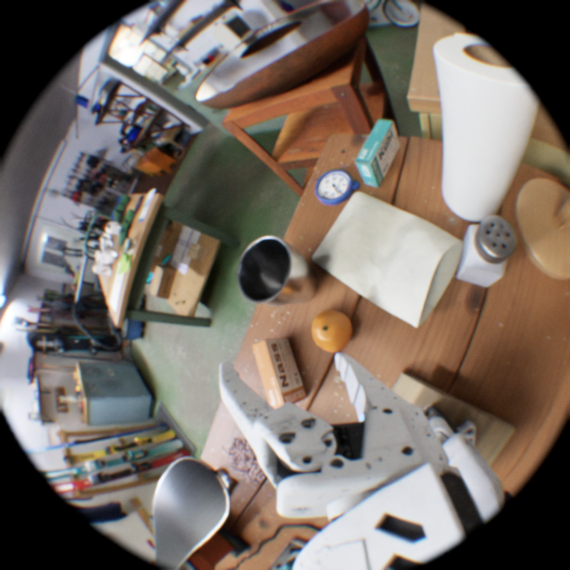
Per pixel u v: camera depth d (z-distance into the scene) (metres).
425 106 0.243
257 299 0.261
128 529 0.623
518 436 0.122
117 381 1.820
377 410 0.075
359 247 0.284
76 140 2.771
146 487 1.114
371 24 1.478
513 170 0.113
